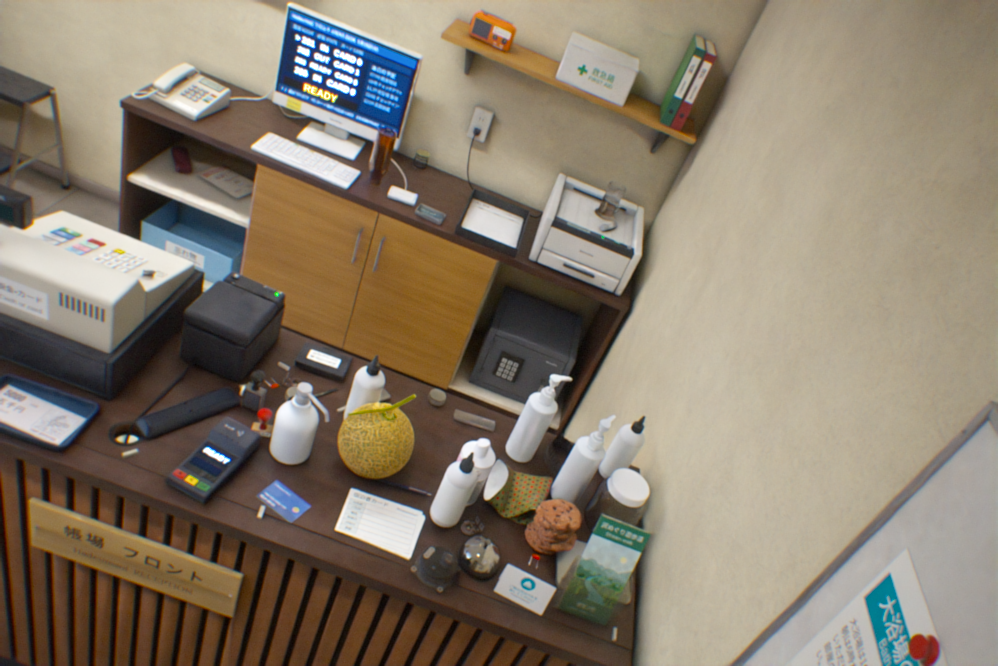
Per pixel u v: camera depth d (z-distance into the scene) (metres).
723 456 1.430
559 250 2.700
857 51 1.549
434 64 2.831
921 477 0.826
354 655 1.570
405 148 3.036
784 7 2.278
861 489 0.957
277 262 2.888
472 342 3.371
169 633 1.639
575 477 1.611
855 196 1.298
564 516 1.508
